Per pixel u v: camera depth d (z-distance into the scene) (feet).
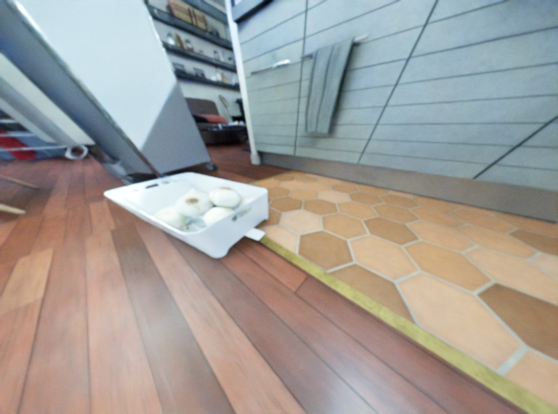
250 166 3.723
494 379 0.567
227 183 1.543
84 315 0.752
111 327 0.707
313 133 2.375
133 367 0.590
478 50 1.125
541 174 1.304
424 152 1.692
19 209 1.706
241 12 1.873
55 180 2.636
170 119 2.207
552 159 1.225
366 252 1.152
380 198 2.056
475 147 1.437
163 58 1.938
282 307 0.793
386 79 1.512
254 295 0.848
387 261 1.075
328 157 2.484
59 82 1.422
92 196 2.041
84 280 0.923
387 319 0.743
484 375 0.576
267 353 0.630
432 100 1.415
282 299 0.830
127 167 2.194
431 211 1.739
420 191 2.114
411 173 2.042
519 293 0.871
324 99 1.855
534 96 1.108
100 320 0.733
